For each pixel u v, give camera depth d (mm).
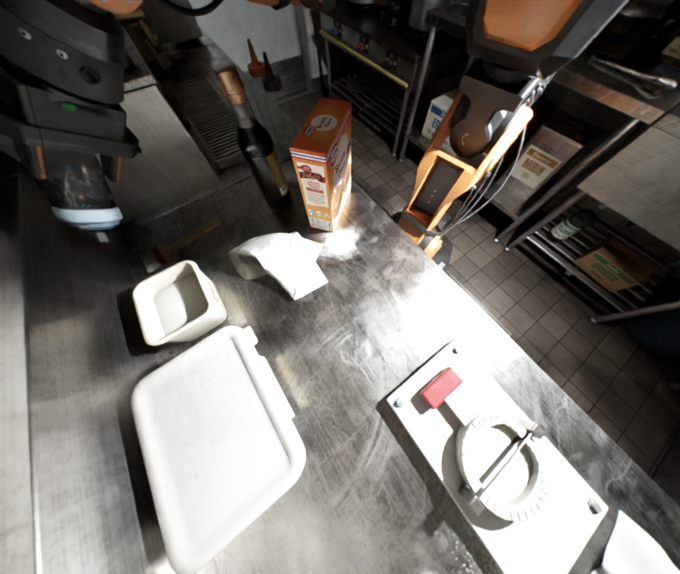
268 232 452
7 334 212
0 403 187
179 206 484
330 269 414
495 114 424
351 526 261
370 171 1702
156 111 362
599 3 241
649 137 702
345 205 485
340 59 2117
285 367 338
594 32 268
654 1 819
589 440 298
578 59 801
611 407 1005
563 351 1113
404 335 360
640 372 1071
